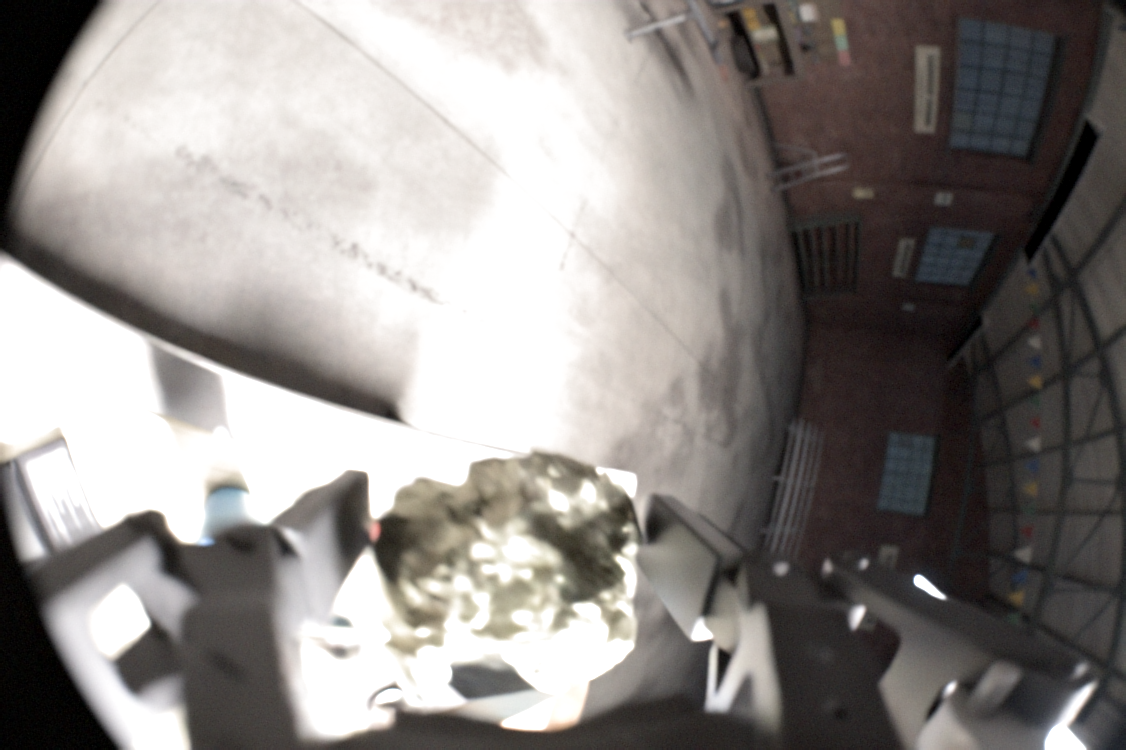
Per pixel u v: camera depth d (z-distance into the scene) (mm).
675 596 71
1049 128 2008
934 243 5709
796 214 6595
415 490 80
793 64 3480
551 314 1488
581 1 1316
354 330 839
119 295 283
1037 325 3152
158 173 308
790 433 9614
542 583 63
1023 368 4819
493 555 63
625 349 1983
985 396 6809
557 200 1434
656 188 2104
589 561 69
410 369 998
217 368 162
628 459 2131
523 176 1265
